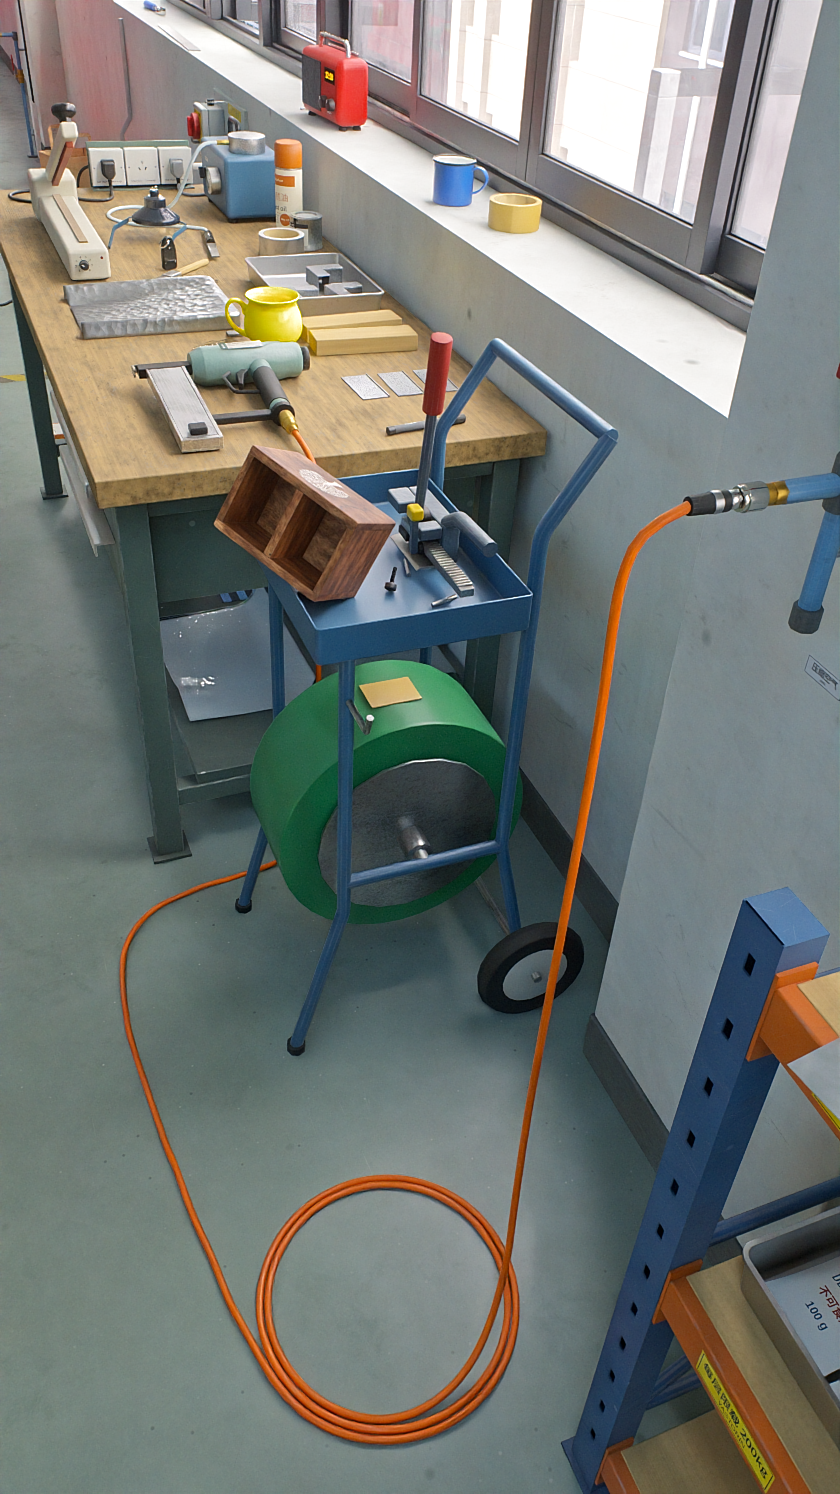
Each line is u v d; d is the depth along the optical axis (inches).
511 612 57.99
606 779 79.24
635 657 72.39
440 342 55.69
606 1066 72.37
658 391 64.43
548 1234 65.50
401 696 68.13
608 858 81.28
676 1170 40.23
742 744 52.21
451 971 80.53
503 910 85.48
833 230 41.05
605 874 82.21
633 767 75.36
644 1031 66.93
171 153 120.17
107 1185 66.50
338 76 109.94
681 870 59.44
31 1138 68.64
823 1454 38.29
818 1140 52.70
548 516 56.60
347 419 75.49
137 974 78.90
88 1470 55.01
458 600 60.91
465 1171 68.35
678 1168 40.06
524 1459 56.31
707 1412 58.47
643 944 64.95
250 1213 65.58
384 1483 55.18
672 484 64.89
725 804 54.44
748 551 49.08
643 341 67.95
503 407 78.55
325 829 67.40
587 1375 59.56
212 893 85.33
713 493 37.96
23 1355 58.95
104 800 92.95
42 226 108.01
